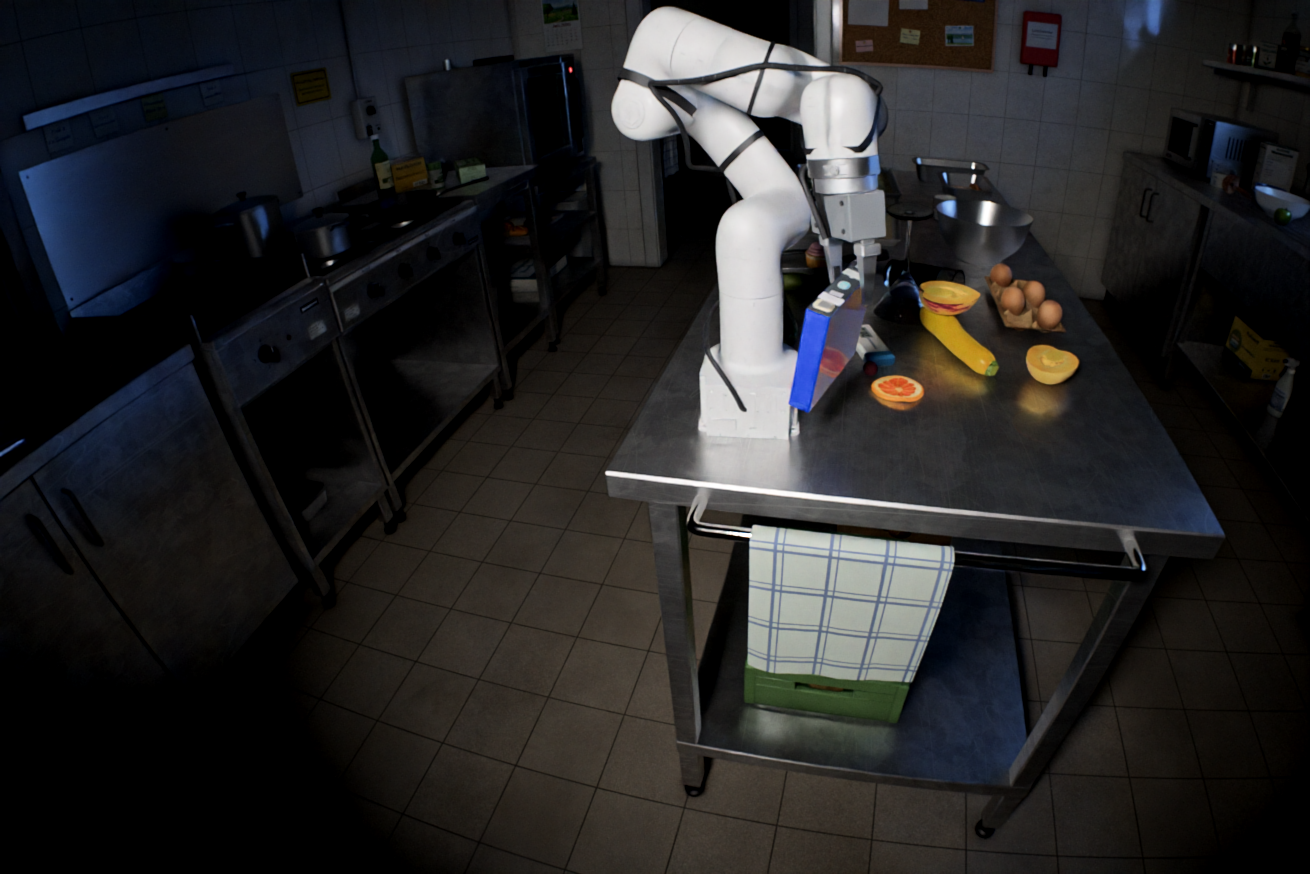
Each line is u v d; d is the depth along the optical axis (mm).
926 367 965
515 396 2791
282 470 2054
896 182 1977
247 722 1430
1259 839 992
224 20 1691
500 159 2739
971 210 1425
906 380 924
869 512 720
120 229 1513
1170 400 2497
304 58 2079
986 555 651
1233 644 1437
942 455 776
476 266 2374
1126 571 610
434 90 2615
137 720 1153
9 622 868
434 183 2394
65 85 1229
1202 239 2210
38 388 1058
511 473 2319
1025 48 2810
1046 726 910
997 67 2943
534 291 3238
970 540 1564
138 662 1170
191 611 1326
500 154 2725
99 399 1072
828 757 1113
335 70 2249
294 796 1268
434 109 2667
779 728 1174
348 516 1832
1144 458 741
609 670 1590
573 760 1377
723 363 836
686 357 1028
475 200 2253
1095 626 797
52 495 971
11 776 825
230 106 1811
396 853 1173
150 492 1209
